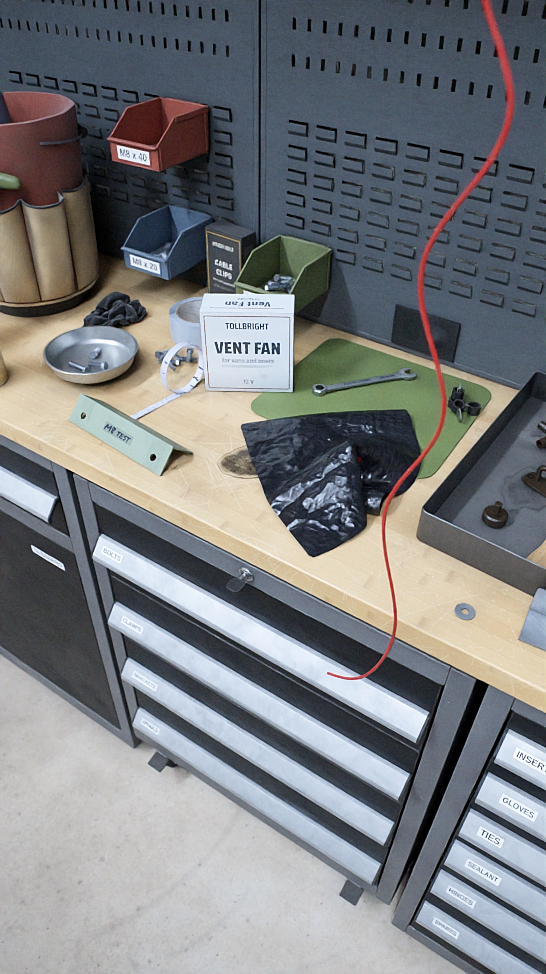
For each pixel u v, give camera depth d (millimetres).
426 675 846
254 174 1197
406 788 1030
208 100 1165
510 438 1046
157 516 993
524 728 801
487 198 996
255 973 1324
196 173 1256
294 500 918
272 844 1509
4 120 1169
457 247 1069
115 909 1404
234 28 1067
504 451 1023
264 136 1145
